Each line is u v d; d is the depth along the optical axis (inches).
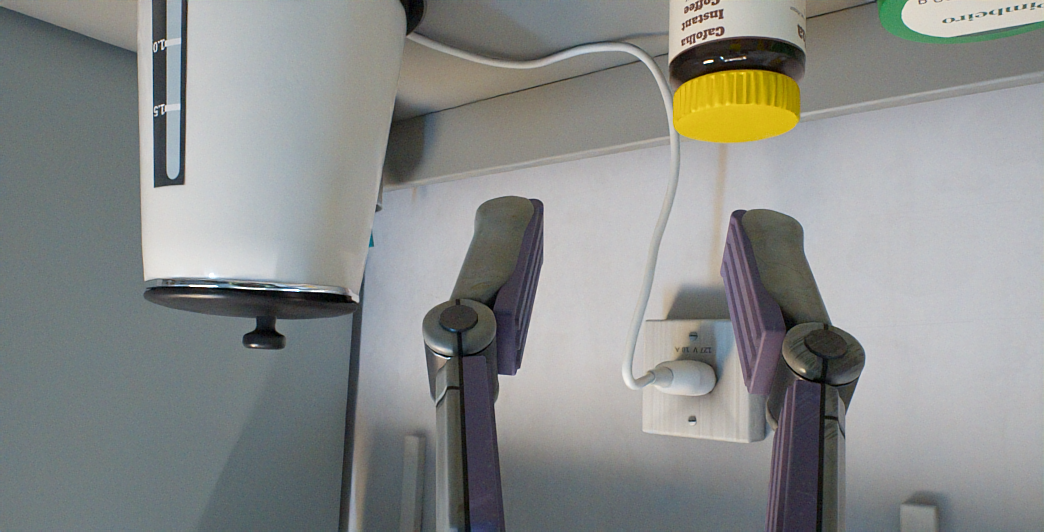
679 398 20.79
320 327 29.89
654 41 21.74
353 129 15.85
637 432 22.88
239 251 14.65
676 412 20.79
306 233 15.11
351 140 15.81
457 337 4.41
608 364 23.81
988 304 17.51
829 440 3.81
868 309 19.14
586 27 21.01
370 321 31.36
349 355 31.01
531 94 25.64
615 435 23.35
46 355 22.02
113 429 23.44
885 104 18.54
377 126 16.73
